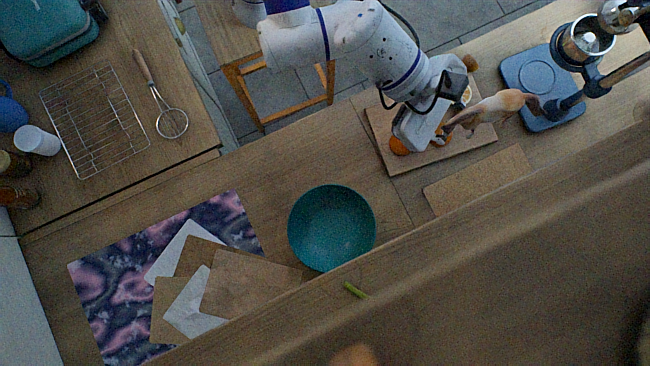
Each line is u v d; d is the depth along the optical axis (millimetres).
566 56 944
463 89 656
